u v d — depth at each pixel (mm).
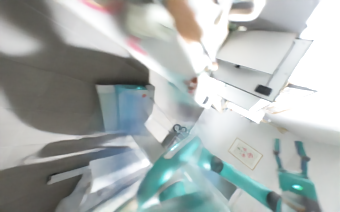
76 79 678
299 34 511
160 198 402
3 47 448
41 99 605
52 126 704
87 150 988
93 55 681
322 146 1609
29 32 475
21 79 521
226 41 569
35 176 775
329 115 937
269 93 464
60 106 684
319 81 683
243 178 529
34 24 475
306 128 1500
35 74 546
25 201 808
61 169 895
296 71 716
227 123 2782
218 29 431
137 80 1016
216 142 2795
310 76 688
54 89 625
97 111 878
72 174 933
